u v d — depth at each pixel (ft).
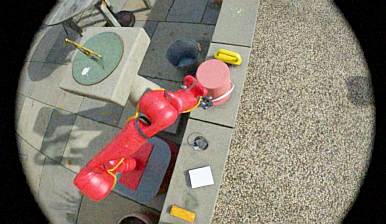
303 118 3.901
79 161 5.080
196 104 1.835
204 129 2.755
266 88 4.265
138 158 3.659
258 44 4.635
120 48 2.076
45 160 5.378
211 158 2.614
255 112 4.159
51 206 4.865
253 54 4.581
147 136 1.313
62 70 6.357
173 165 3.973
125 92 2.117
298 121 3.907
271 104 4.136
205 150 2.663
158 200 4.336
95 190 1.378
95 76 2.034
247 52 2.975
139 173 3.580
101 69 2.045
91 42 2.229
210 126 2.749
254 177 3.776
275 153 3.825
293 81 4.179
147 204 4.357
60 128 5.583
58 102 5.927
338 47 4.171
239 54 2.993
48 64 6.715
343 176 3.371
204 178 2.502
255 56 4.554
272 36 4.625
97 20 6.756
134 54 2.105
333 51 4.171
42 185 5.146
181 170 2.650
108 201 4.565
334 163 3.495
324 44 4.273
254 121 4.106
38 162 5.430
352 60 3.996
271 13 4.843
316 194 3.410
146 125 1.377
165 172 3.517
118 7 6.706
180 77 5.176
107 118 5.283
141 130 1.274
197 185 2.494
